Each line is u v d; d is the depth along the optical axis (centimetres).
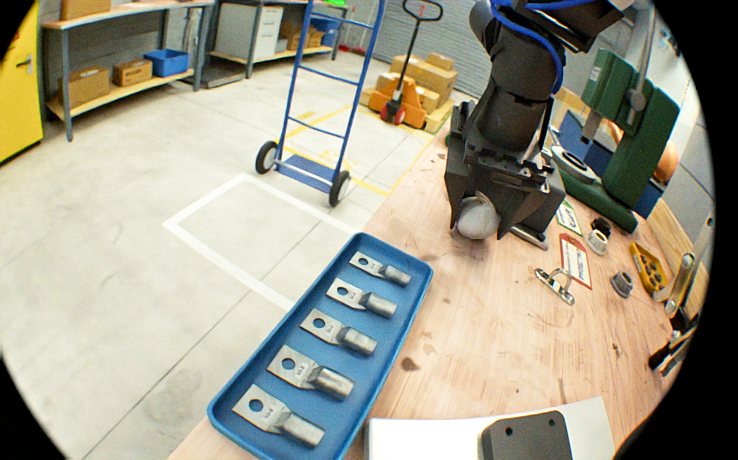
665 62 215.5
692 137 45.6
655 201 65.8
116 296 103.1
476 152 27.3
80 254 110.6
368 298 23.5
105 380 76.5
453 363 22.0
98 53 205.6
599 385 21.0
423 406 18.8
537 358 23.3
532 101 23.3
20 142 136.5
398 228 33.6
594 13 15.5
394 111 294.5
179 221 144.1
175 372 89.4
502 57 22.5
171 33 271.4
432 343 23.2
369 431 15.7
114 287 105.7
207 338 103.5
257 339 109.1
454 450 15.0
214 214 154.0
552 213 35.9
